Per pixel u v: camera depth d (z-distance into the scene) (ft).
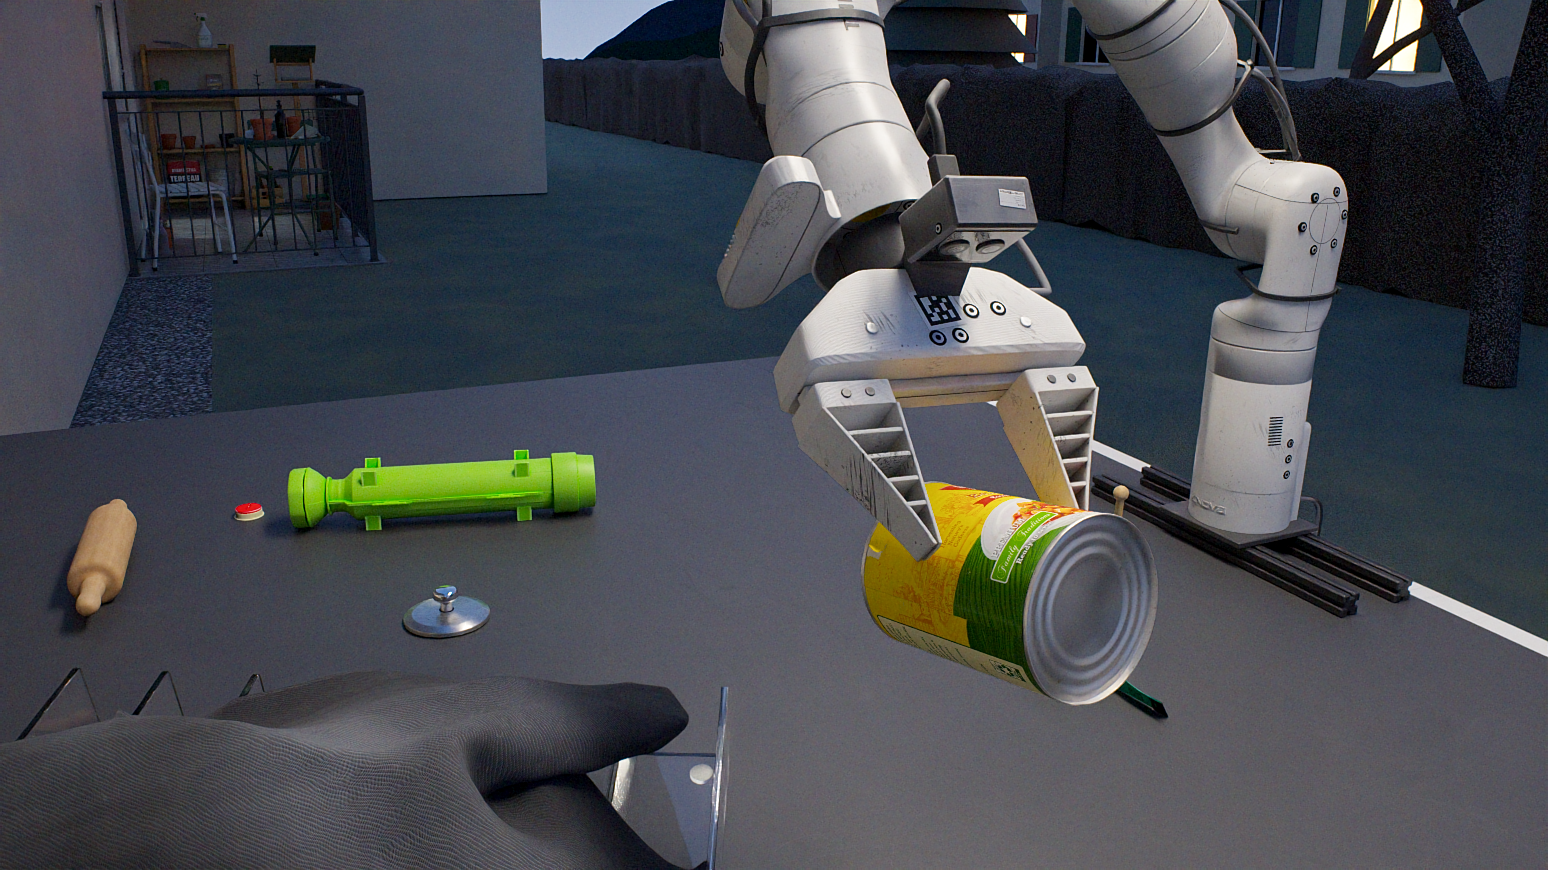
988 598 1.476
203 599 3.149
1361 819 2.283
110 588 3.089
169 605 3.110
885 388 1.625
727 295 1.842
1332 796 2.357
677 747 2.513
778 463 4.295
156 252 21.898
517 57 33.752
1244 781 2.409
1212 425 3.475
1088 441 1.712
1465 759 2.483
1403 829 2.251
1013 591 1.443
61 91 15.037
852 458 1.581
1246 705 2.700
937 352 1.663
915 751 2.510
